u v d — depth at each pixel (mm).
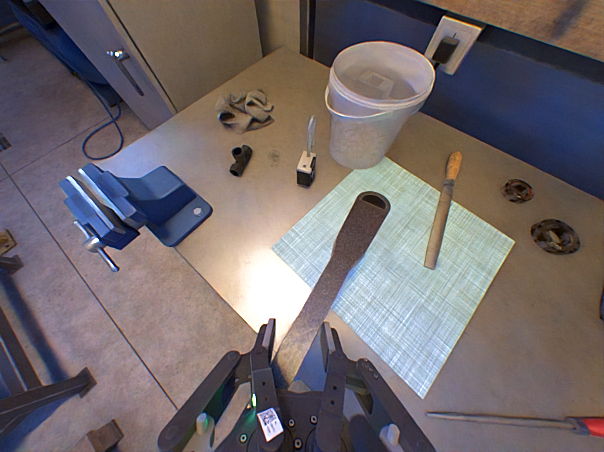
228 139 544
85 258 1287
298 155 520
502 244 419
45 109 1853
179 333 1114
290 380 154
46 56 2196
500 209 453
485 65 529
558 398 318
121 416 973
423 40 573
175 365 1054
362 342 352
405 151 522
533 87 501
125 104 1869
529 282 390
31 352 1082
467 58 541
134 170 505
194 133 554
